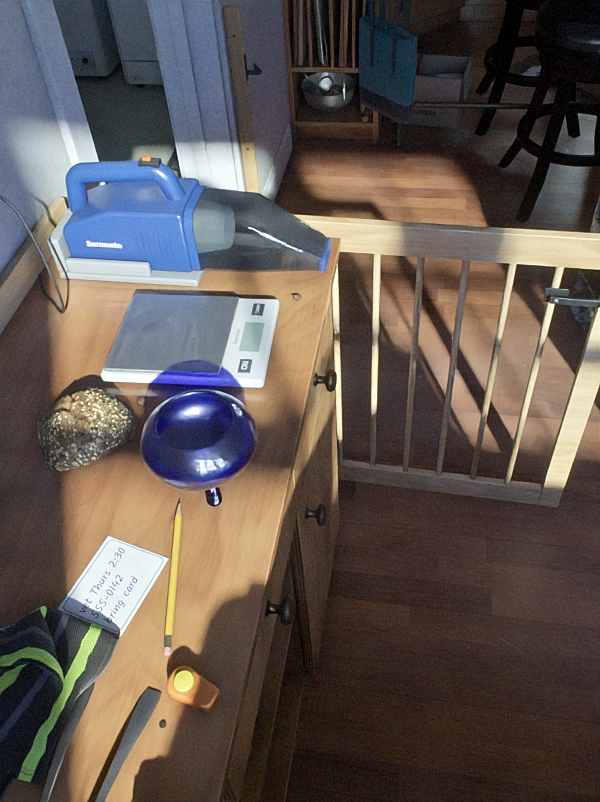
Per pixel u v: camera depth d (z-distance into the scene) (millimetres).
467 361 2121
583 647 1533
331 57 2774
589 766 1381
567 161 2414
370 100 2757
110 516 808
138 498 822
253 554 765
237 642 701
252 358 939
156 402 922
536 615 1586
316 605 1358
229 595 735
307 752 1424
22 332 1028
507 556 1686
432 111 3019
